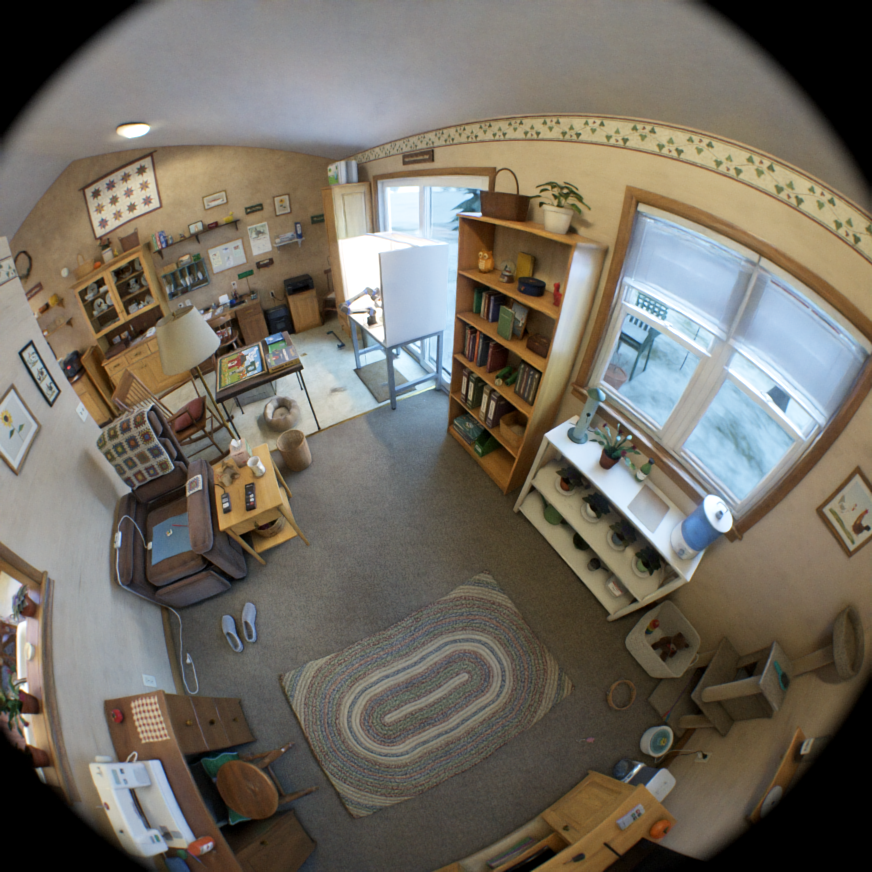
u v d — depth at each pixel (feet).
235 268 10.873
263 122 5.072
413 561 6.183
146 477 4.637
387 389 10.260
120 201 5.617
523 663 4.507
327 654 4.698
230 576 5.274
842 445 1.116
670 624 4.234
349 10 1.092
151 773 0.986
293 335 13.582
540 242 4.523
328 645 4.832
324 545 6.400
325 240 12.390
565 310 3.950
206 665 4.089
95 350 8.377
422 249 6.553
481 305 5.965
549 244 4.385
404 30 1.529
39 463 2.331
